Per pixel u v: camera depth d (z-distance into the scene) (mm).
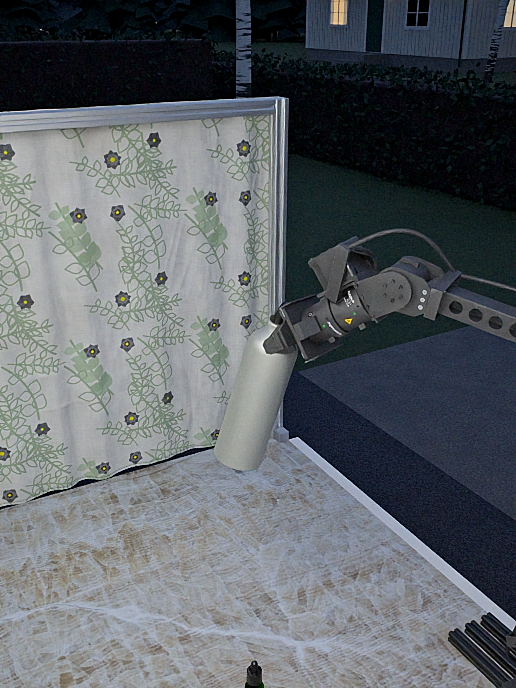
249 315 1713
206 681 1169
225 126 1528
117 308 1554
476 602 1331
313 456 1768
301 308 1103
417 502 2975
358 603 1324
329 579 1380
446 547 2725
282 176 1587
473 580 2566
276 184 1584
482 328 960
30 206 1385
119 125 1415
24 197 1374
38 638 1249
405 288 976
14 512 1563
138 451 1711
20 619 1288
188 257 1598
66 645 1235
